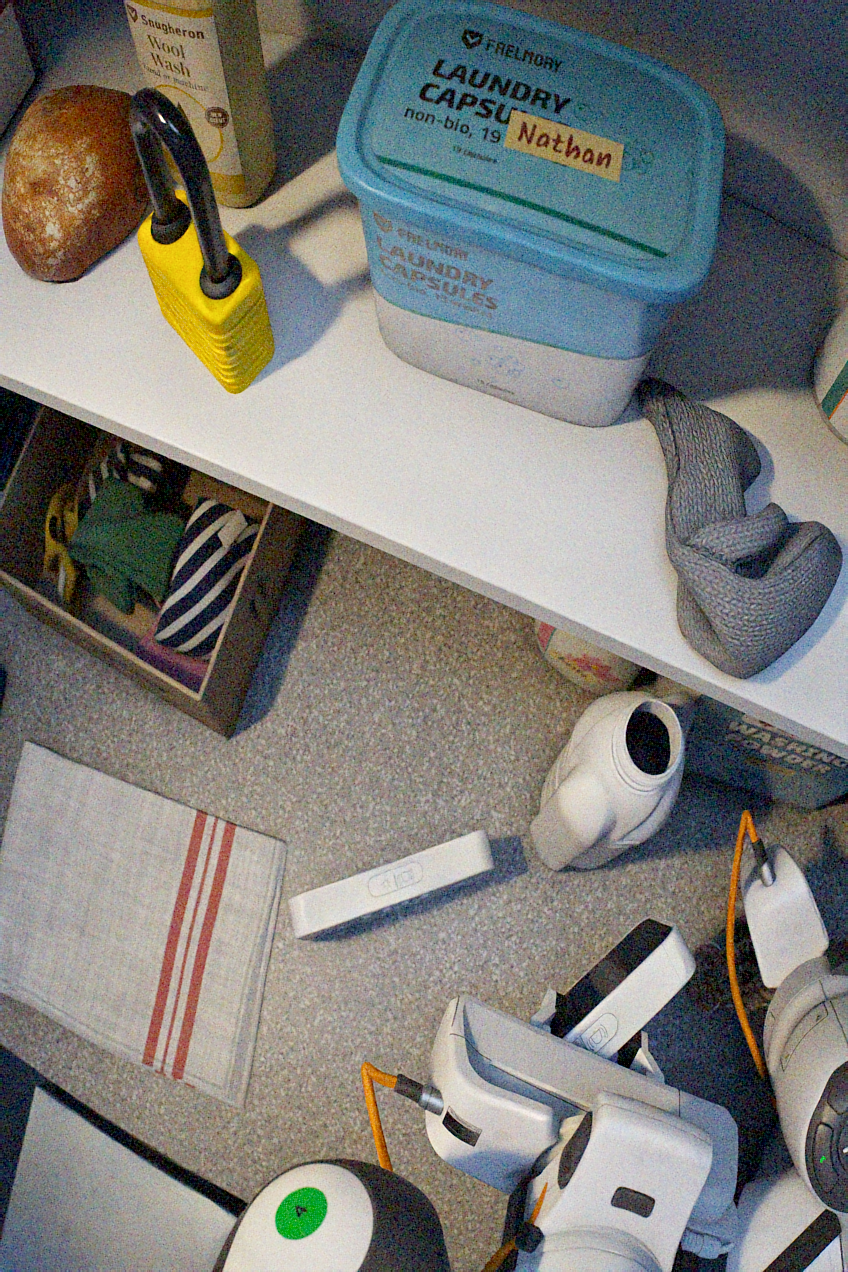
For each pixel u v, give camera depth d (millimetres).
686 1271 447
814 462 443
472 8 363
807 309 467
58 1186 794
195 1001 778
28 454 785
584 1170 361
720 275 469
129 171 435
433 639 880
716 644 396
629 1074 489
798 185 456
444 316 396
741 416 447
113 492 788
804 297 469
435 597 890
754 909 599
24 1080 1563
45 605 743
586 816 605
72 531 810
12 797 811
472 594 892
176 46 370
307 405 440
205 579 782
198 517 775
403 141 341
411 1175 752
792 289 470
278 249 463
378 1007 791
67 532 811
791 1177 461
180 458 443
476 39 359
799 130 425
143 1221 792
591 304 352
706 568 385
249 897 804
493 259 349
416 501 429
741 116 437
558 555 424
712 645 397
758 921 596
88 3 519
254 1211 314
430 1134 452
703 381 451
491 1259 375
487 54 356
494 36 360
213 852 814
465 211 331
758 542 391
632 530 429
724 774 813
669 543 401
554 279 347
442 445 436
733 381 452
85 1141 810
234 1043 769
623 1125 360
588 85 354
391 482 431
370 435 436
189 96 398
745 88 420
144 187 450
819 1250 408
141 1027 767
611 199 338
